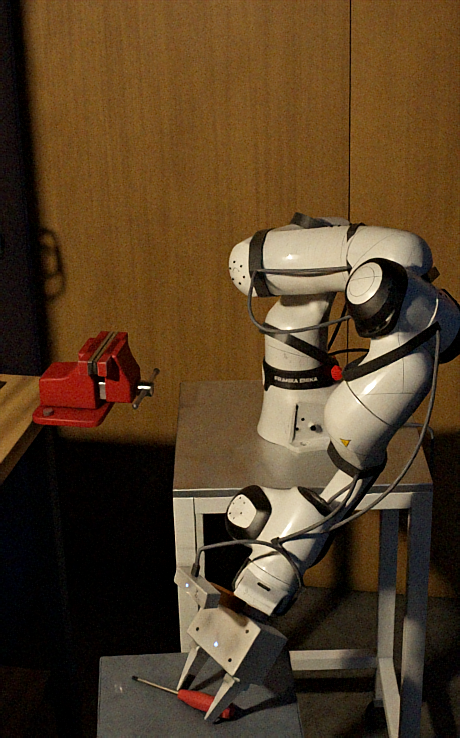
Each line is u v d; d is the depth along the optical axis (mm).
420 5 2752
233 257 2160
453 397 3114
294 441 2292
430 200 2926
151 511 3424
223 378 3219
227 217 3043
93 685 3059
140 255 3128
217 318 3155
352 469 1944
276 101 2904
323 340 2257
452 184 2900
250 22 2842
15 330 3075
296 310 2240
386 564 2697
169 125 2979
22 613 3233
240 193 3012
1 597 3079
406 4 2757
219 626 1934
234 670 1873
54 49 2958
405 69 2816
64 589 2676
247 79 2897
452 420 3139
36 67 2985
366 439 1901
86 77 2971
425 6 2751
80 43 2940
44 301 3232
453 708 2941
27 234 3115
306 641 3199
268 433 2317
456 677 3046
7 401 2420
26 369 3166
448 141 2862
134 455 3364
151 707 1963
